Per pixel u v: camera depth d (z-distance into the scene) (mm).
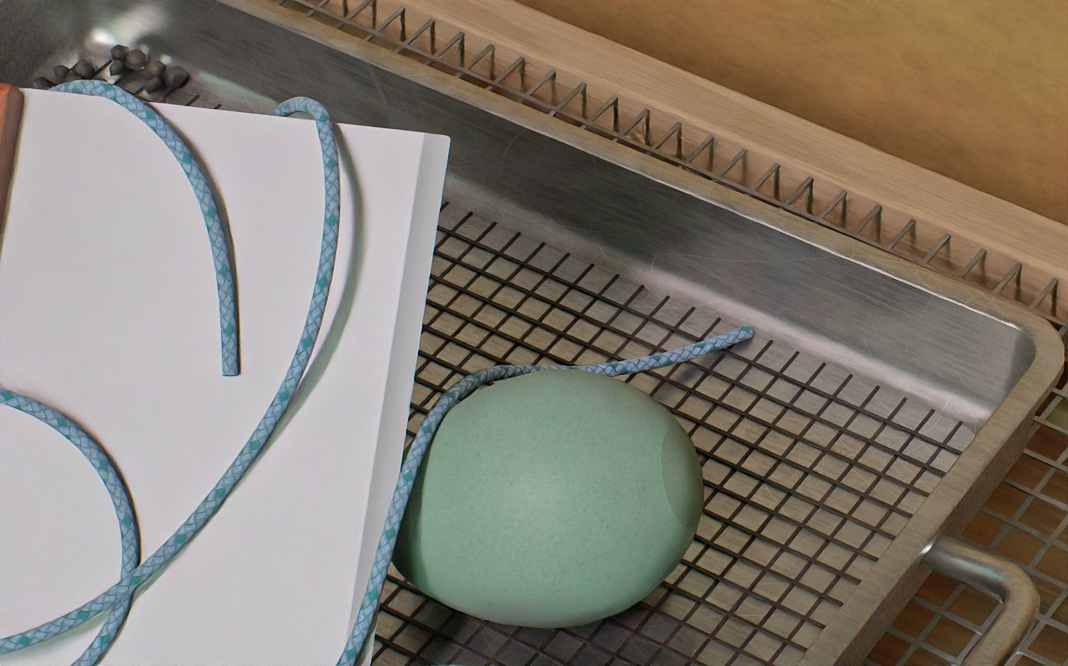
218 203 710
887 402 777
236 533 697
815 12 962
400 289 701
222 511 699
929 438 766
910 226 833
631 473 688
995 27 921
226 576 696
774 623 725
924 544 702
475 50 901
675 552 700
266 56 857
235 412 702
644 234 809
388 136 707
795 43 976
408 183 705
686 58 1012
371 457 696
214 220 704
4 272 715
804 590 732
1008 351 758
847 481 757
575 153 808
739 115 865
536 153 816
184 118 715
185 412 704
